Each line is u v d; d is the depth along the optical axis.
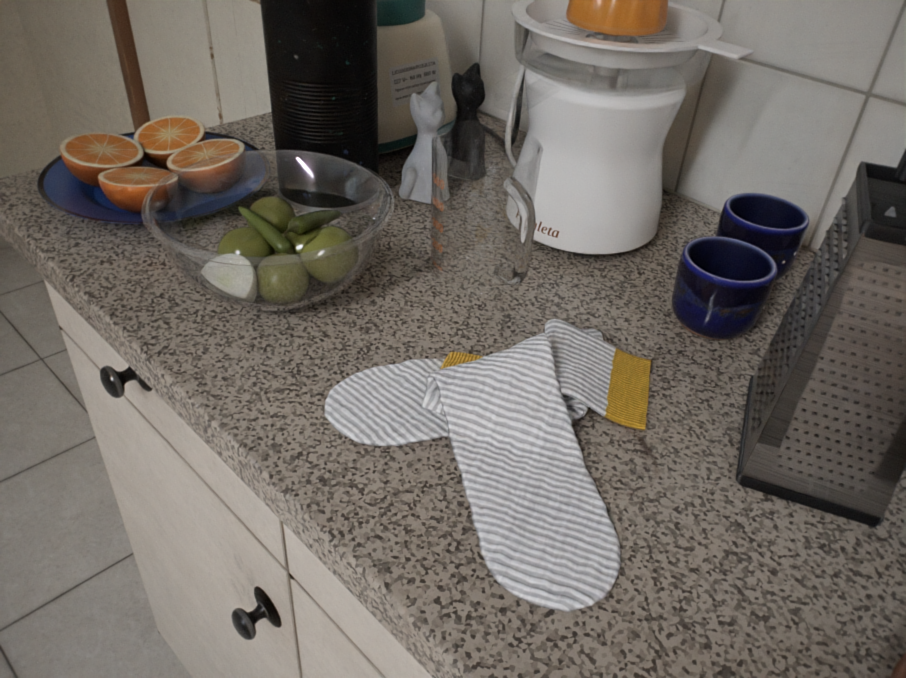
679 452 0.496
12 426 1.709
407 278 0.644
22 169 2.230
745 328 0.585
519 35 0.874
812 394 0.429
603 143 0.620
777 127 0.704
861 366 0.411
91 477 1.604
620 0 0.579
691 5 0.717
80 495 1.564
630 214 0.659
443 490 0.458
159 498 0.846
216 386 0.520
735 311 0.569
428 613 0.391
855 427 0.429
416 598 0.397
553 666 0.372
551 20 0.667
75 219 0.689
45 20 1.927
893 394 0.412
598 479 0.473
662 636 0.389
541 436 0.487
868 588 0.421
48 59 2.025
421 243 0.693
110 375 0.667
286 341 0.565
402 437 0.486
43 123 2.213
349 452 0.478
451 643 0.378
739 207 0.680
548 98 0.616
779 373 0.457
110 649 1.305
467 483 0.458
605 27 0.589
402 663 0.516
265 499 0.477
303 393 0.520
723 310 0.569
